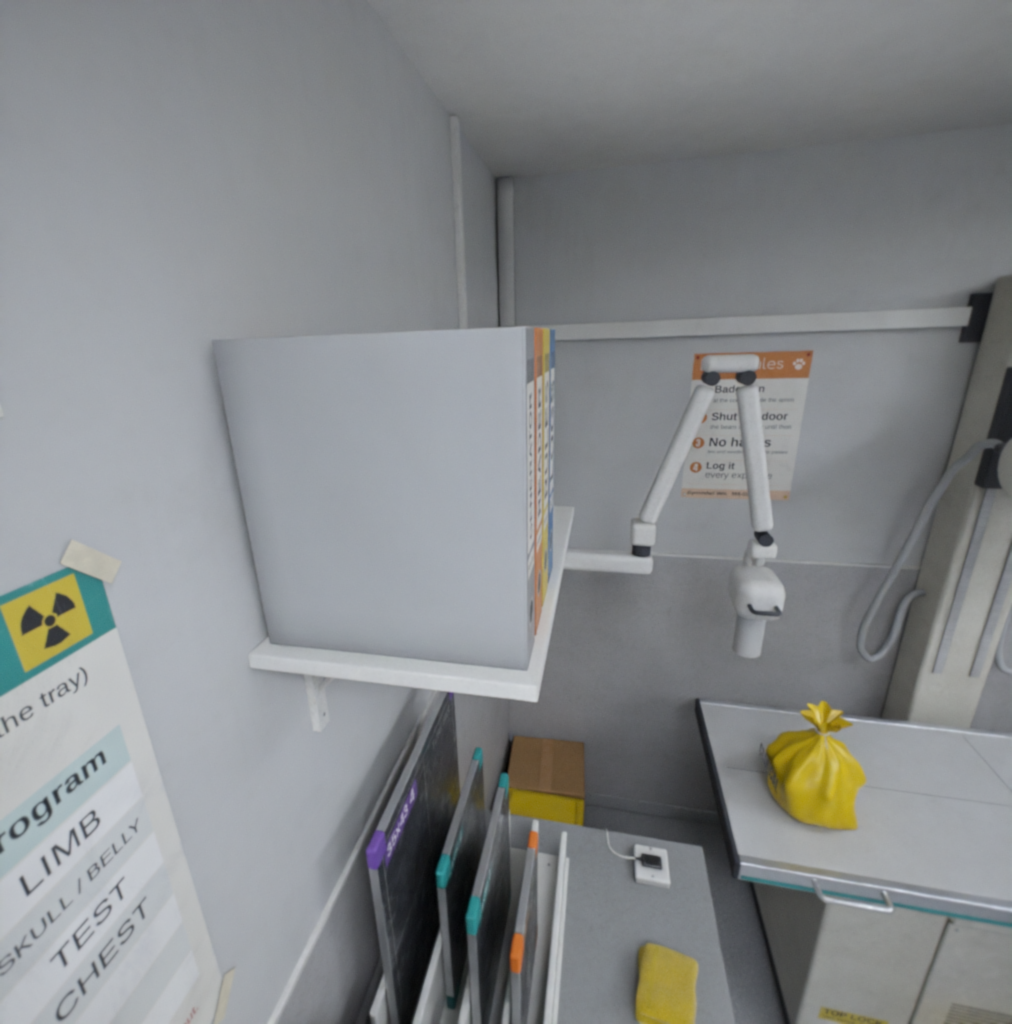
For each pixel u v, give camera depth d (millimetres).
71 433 366
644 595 1979
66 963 374
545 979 944
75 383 367
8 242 323
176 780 472
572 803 1880
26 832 344
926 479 1645
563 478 1907
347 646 554
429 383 441
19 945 342
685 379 1707
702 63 975
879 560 1754
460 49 897
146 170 415
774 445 1710
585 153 1436
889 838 1300
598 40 886
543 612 622
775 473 1737
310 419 477
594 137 1321
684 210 1557
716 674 2019
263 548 537
